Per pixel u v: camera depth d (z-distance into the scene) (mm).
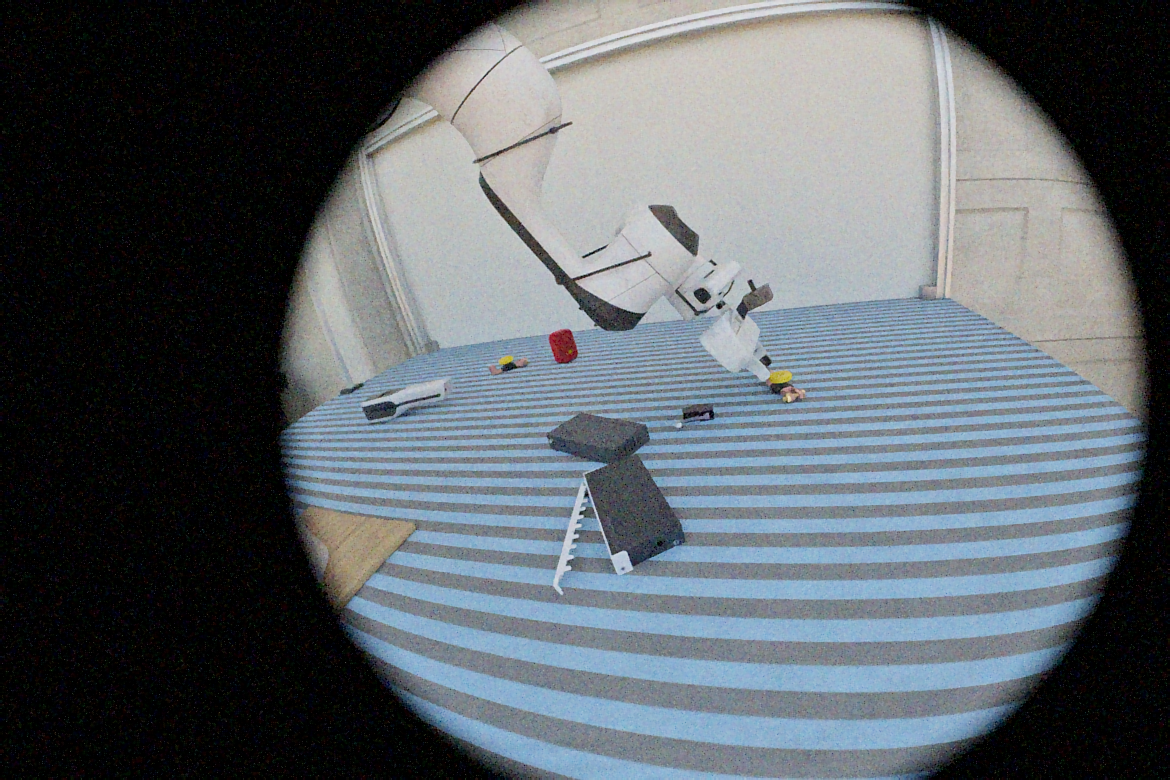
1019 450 414
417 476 554
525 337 1344
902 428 496
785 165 999
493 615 315
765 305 1178
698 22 836
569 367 940
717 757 203
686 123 985
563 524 418
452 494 498
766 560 338
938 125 881
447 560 383
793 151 980
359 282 1283
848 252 1075
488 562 376
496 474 532
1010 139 955
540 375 917
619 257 464
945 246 997
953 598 273
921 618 264
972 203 1050
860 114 914
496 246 1215
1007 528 321
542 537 403
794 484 427
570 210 1132
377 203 1178
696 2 914
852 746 197
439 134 1067
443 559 385
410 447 652
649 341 1053
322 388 1477
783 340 896
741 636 276
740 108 950
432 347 1392
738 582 321
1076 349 1180
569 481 493
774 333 956
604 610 312
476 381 954
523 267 1235
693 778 193
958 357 673
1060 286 1110
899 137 923
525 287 1266
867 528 354
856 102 902
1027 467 387
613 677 258
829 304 1148
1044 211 1017
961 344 726
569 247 452
